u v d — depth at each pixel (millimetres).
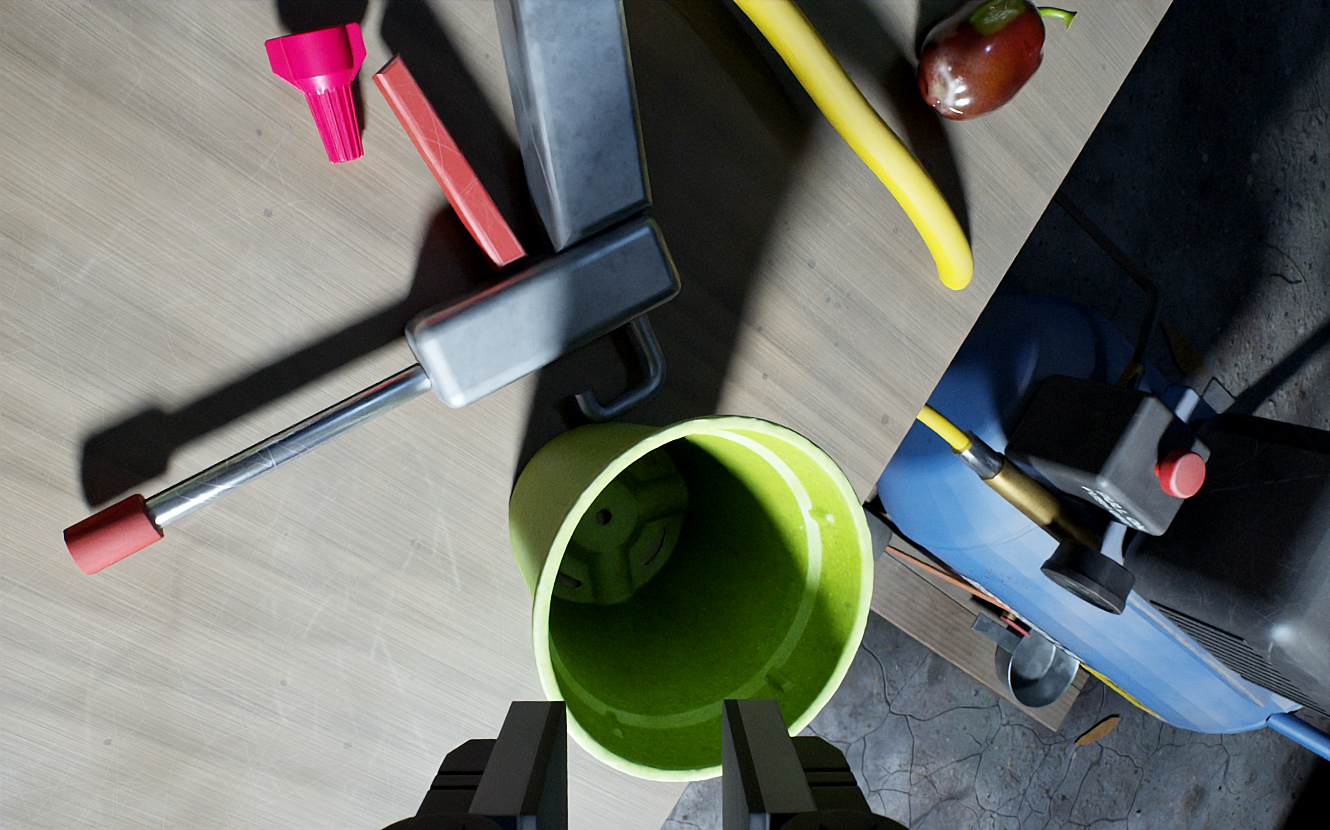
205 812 302
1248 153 1542
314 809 314
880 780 1458
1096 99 388
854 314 361
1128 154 1450
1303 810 1866
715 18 324
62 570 277
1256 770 1792
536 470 307
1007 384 839
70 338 269
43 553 274
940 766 1498
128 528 264
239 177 278
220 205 277
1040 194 385
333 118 274
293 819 312
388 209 295
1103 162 1434
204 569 291
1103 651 963
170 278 275
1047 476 784
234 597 295
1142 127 1452
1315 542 697
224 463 275
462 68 296
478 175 303
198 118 272
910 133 358
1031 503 776
